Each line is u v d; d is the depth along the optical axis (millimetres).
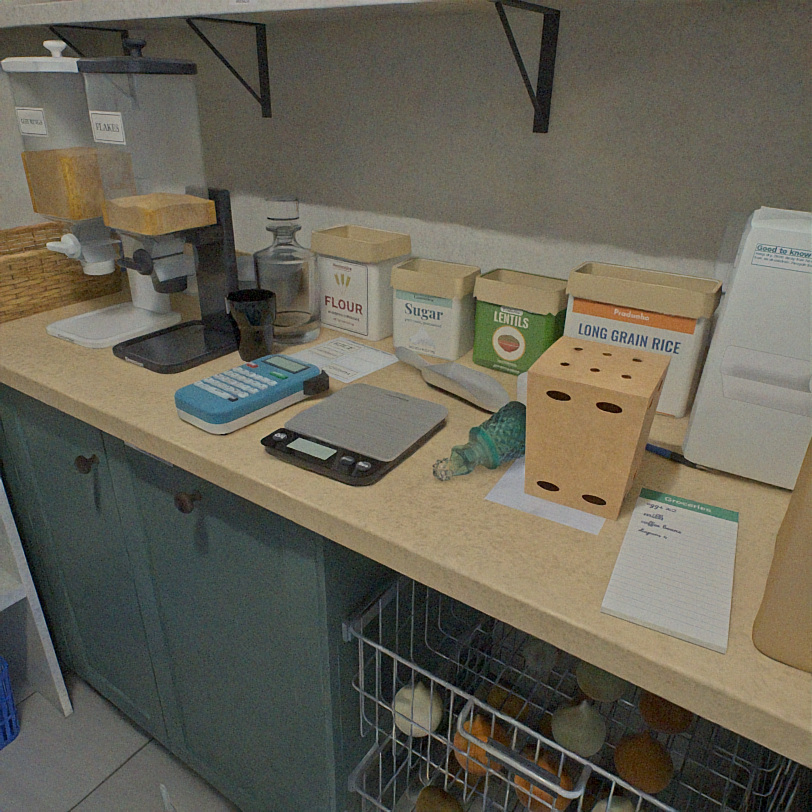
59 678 1450
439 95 1060
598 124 938
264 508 805
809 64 779
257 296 1065
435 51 1037
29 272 1213
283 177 1313
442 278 1013
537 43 946
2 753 1413
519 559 625
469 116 1044
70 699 1538
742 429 720
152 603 1099
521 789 752
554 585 593
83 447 1051
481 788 1185
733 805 1213
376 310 1117
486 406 886
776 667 513
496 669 1467
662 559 616
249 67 1261
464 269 1082
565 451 674
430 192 1134
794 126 809
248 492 762
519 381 896
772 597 500
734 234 885
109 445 979
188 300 1346
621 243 981
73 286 1297
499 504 706
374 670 974
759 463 726
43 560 1329
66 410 956
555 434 671
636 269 920
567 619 557
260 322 1013
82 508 1141
